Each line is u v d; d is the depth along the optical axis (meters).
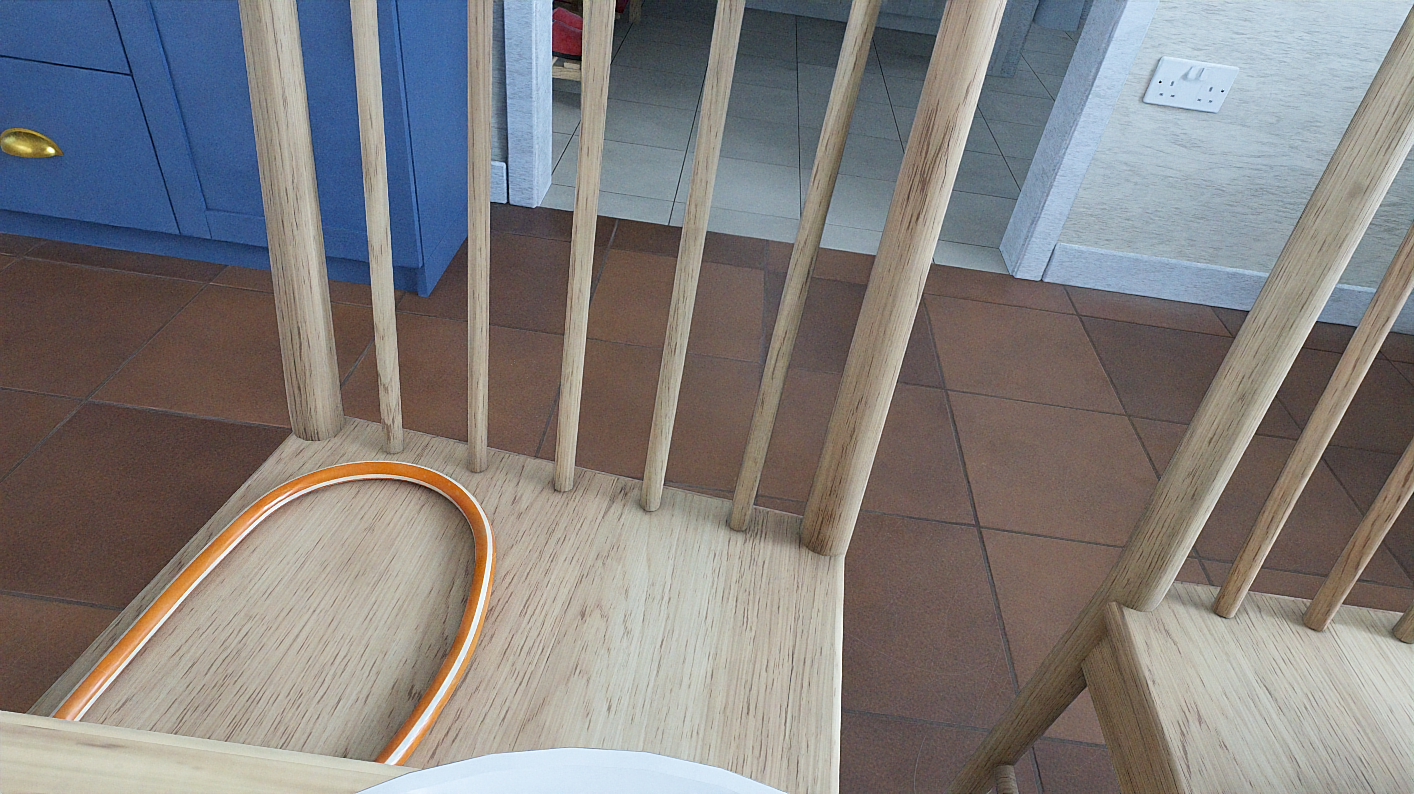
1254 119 1.628
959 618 1.111
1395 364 1.766
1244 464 1.440
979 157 2.407
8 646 0.928
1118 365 1.637
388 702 0.450
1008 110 2.764
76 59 1.299
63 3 1.247
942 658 1.059
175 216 1.462
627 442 1.302
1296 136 1.642
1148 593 0.551
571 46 2.275
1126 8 1.513
